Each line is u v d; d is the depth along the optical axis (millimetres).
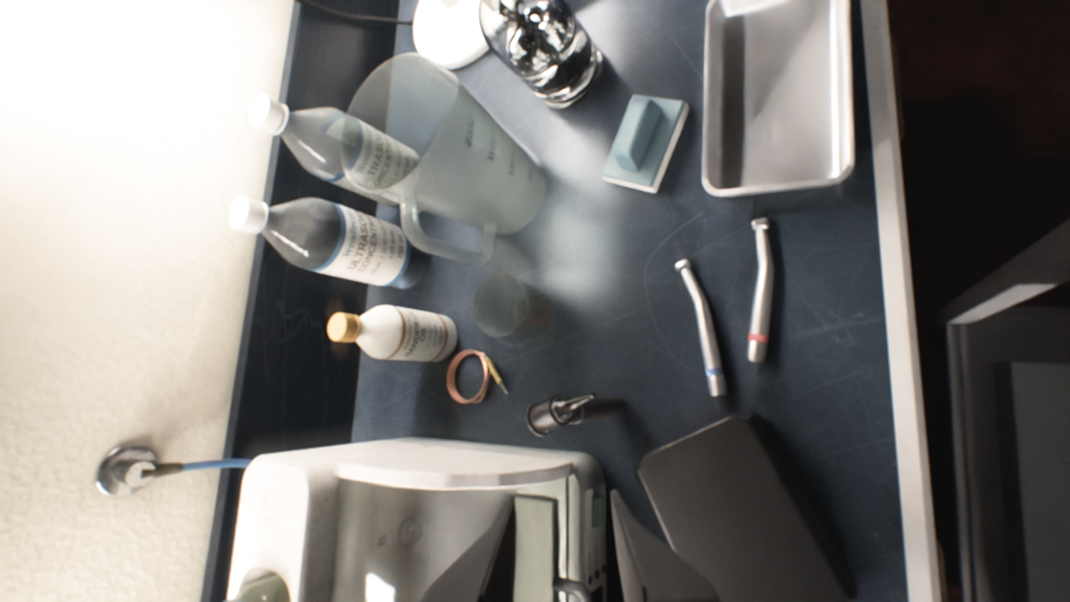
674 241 481
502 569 187
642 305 486
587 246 529
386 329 509
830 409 391
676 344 462
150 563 478
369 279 593
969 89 1089
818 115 433
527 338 547
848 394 386
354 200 684
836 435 386
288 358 589
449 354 592
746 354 420
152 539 480
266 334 568
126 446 463
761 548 356
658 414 459
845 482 377
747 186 453
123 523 461
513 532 214
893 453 366
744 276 442
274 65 614
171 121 513
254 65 592
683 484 391
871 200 402
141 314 482
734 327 438
